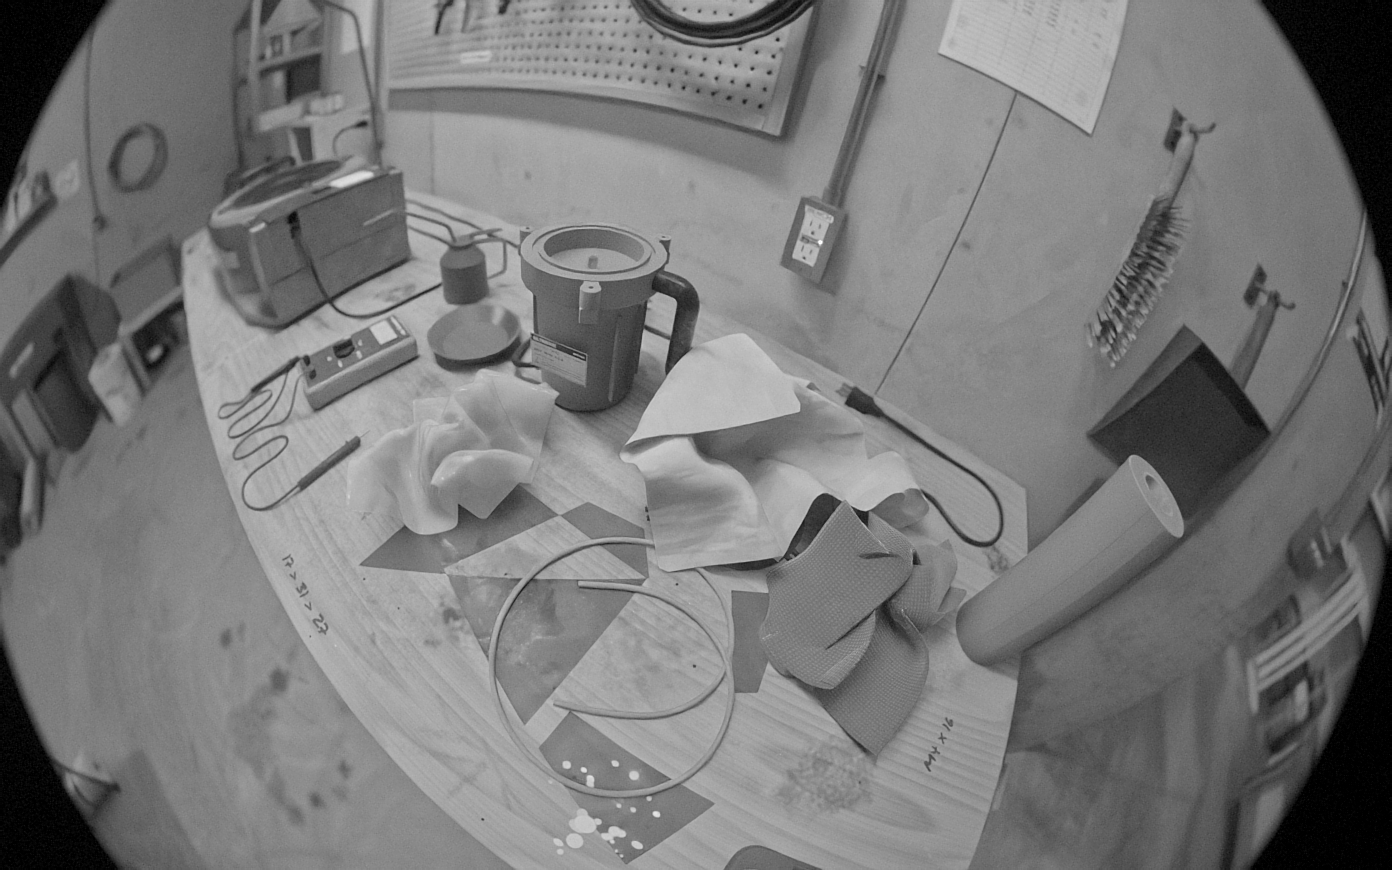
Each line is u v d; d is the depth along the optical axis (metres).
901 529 0.490
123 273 0.931
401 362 0.521
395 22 0.663
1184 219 0.217
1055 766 0.913
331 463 0.393
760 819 0.255
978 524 0.516
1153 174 0.254
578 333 0.442
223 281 0.570
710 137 0.579
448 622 0.325
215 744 0.517
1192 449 0.332
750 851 0.225
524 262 0.397
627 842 0.230
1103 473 0.489
